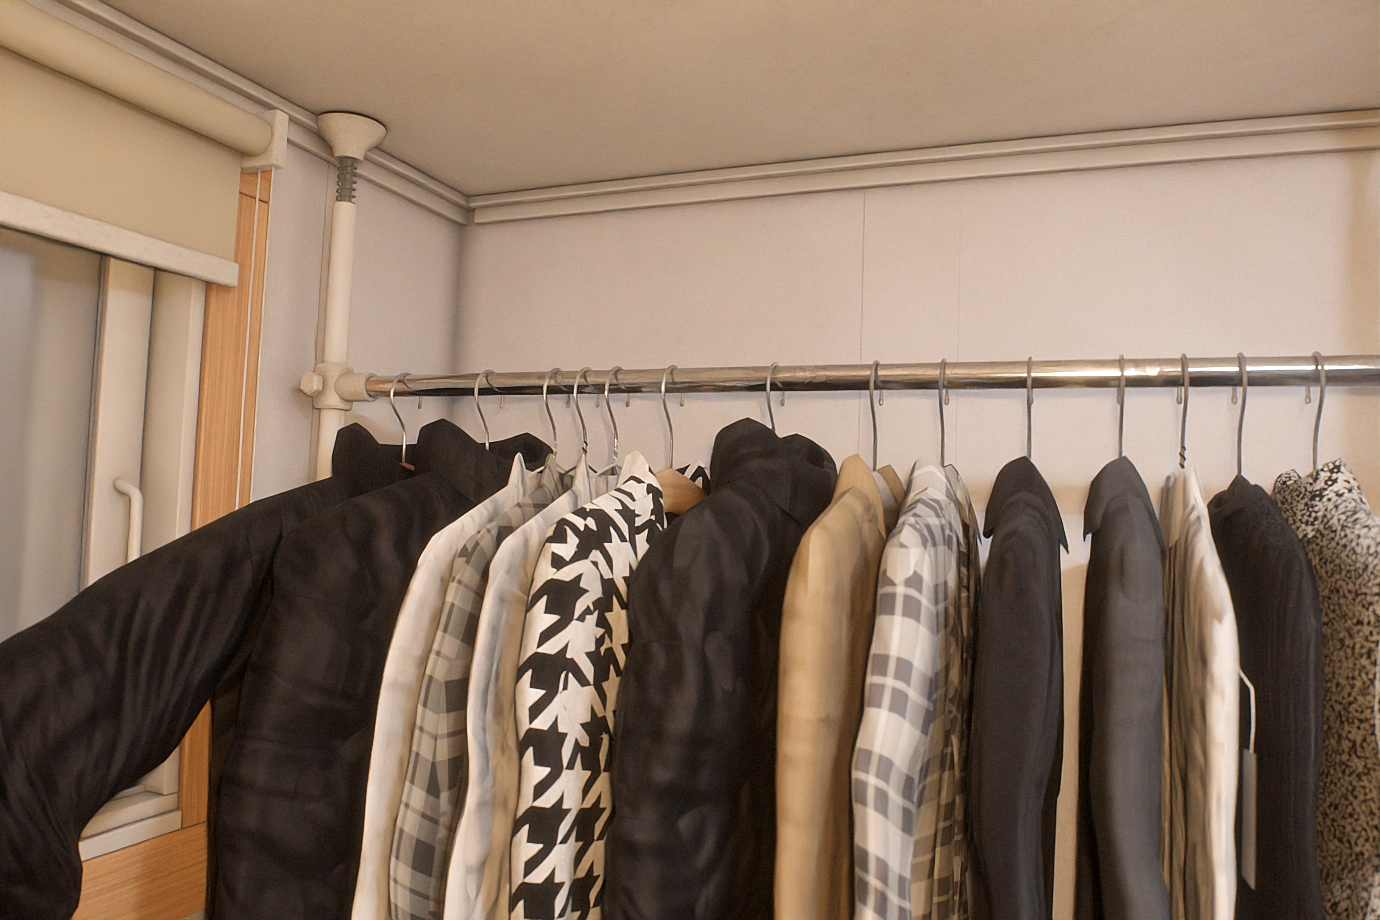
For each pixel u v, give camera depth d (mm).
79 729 665
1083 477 1068
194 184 932
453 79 989
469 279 1399
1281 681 546
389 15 857
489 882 743
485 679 737
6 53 754
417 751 720
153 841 918
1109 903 561
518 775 770
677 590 667
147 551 967
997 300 1115
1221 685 542
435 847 734
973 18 827
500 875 755
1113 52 873
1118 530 622
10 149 759
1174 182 1049
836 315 1187
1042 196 1102
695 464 1004
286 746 717
